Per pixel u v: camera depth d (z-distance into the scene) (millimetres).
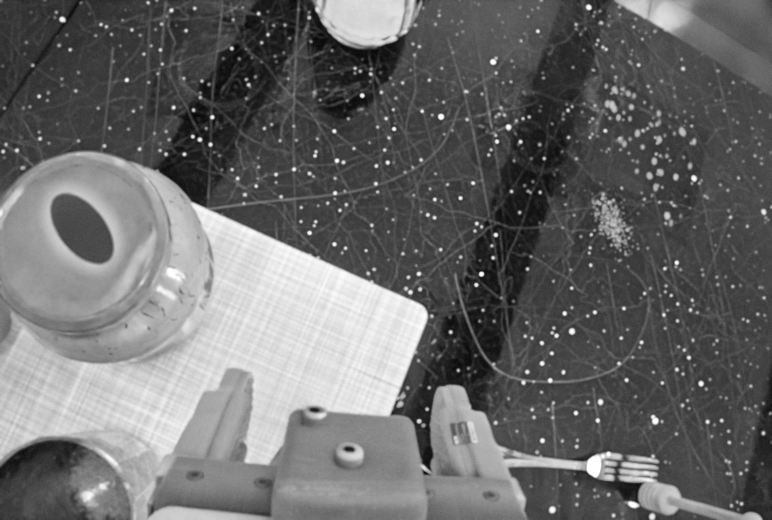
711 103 494
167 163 379
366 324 382
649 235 446
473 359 394
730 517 312
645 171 459
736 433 425
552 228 429
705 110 490
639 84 479
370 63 428
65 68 378
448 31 449
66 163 242
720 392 430
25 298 227
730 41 1786
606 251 434
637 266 438
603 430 402
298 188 395
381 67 429
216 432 178
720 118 492
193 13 407
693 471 410
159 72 392
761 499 418
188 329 306
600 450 399
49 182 239
